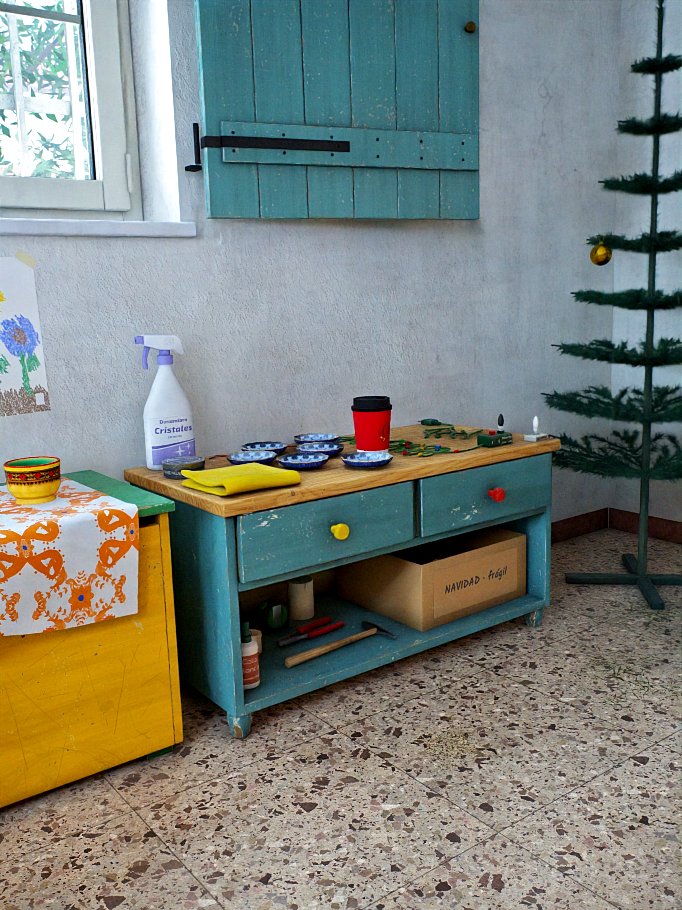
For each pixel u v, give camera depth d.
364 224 2.110
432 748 1.520
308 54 1.822
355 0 1.847
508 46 2.323
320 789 1.405
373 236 2.131
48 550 1.307
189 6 1.773
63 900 1.164
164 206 1.870
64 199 1.822
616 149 2.648
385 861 1.222
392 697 1.716
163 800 1.389
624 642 1.943
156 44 1.802
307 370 2.064
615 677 1.771
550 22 2.407
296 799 1.379
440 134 1.966
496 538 2.108
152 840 1.287
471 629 1.891
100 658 1.415
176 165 1.802
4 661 1.321
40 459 1.509
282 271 1.987
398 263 2.190
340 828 1.301
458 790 1.390
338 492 1.600
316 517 1.578
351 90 1.875
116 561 1.388
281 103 1.813
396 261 2.185
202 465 1.692
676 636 1.966
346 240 2.084
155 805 1.376
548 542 2.012
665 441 2.651
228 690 1.554
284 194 1.846
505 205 2.392
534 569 2.045
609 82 2.589
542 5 2.380
